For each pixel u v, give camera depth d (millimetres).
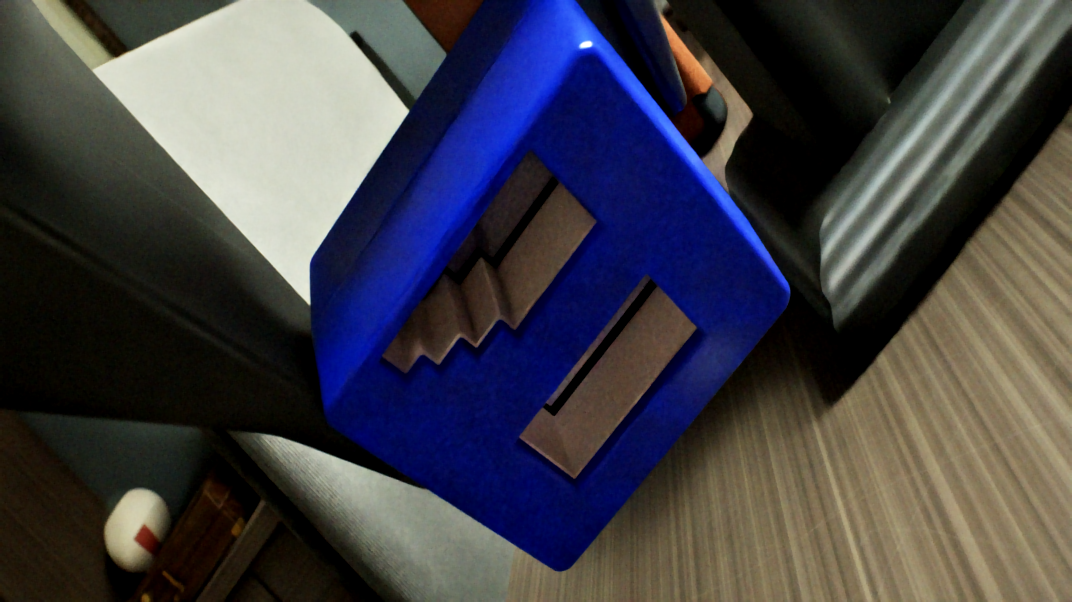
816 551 157
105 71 546
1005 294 151
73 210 95
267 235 572
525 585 268
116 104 135
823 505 162
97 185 105
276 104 675
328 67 777
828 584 149
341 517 502
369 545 506
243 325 111
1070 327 133
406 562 513
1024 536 118
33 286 89
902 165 170
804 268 186
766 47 180
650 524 219
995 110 164
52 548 1669
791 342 210
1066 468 118
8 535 1613
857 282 173
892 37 181
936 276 172
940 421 147
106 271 93
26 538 1638
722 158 344
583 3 129
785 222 201
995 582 118
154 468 1783
